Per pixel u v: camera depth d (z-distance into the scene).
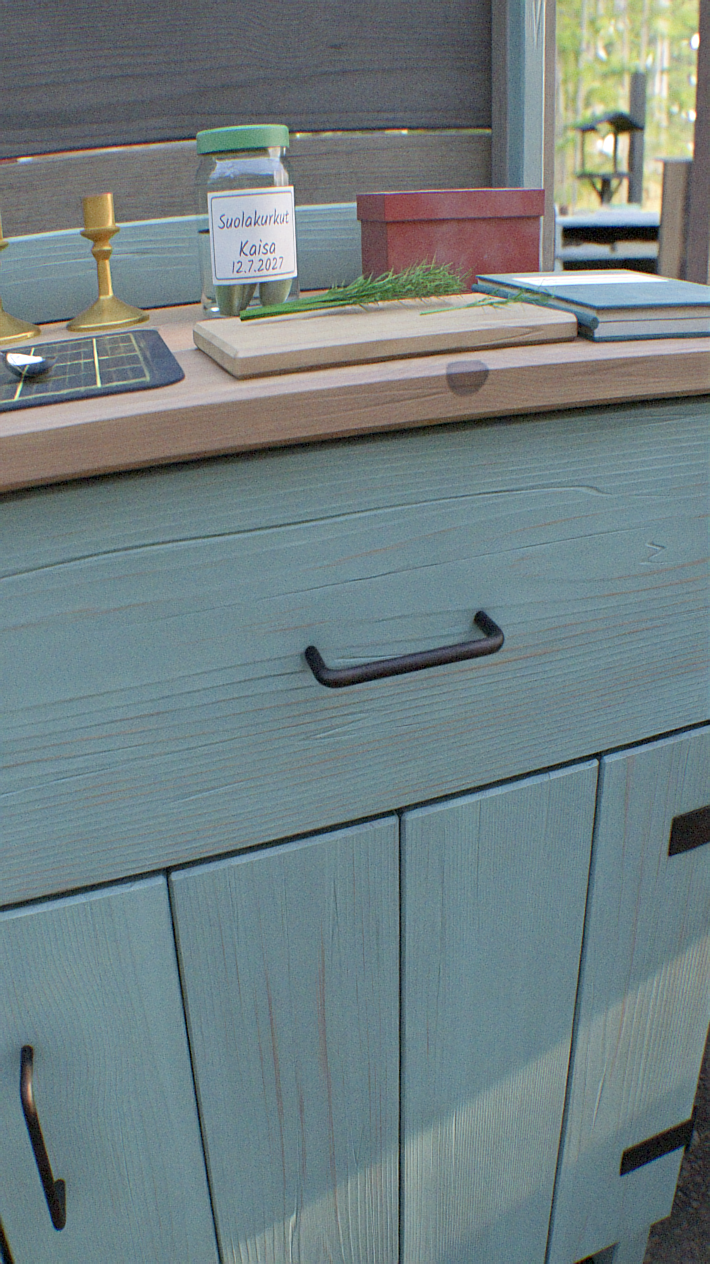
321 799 0.561
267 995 0.598
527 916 0.651
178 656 0.502
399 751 0.568
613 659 0.600
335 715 0.545
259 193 0.669
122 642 0.489
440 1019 0.657
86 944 0.542
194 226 0.819
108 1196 0.615
